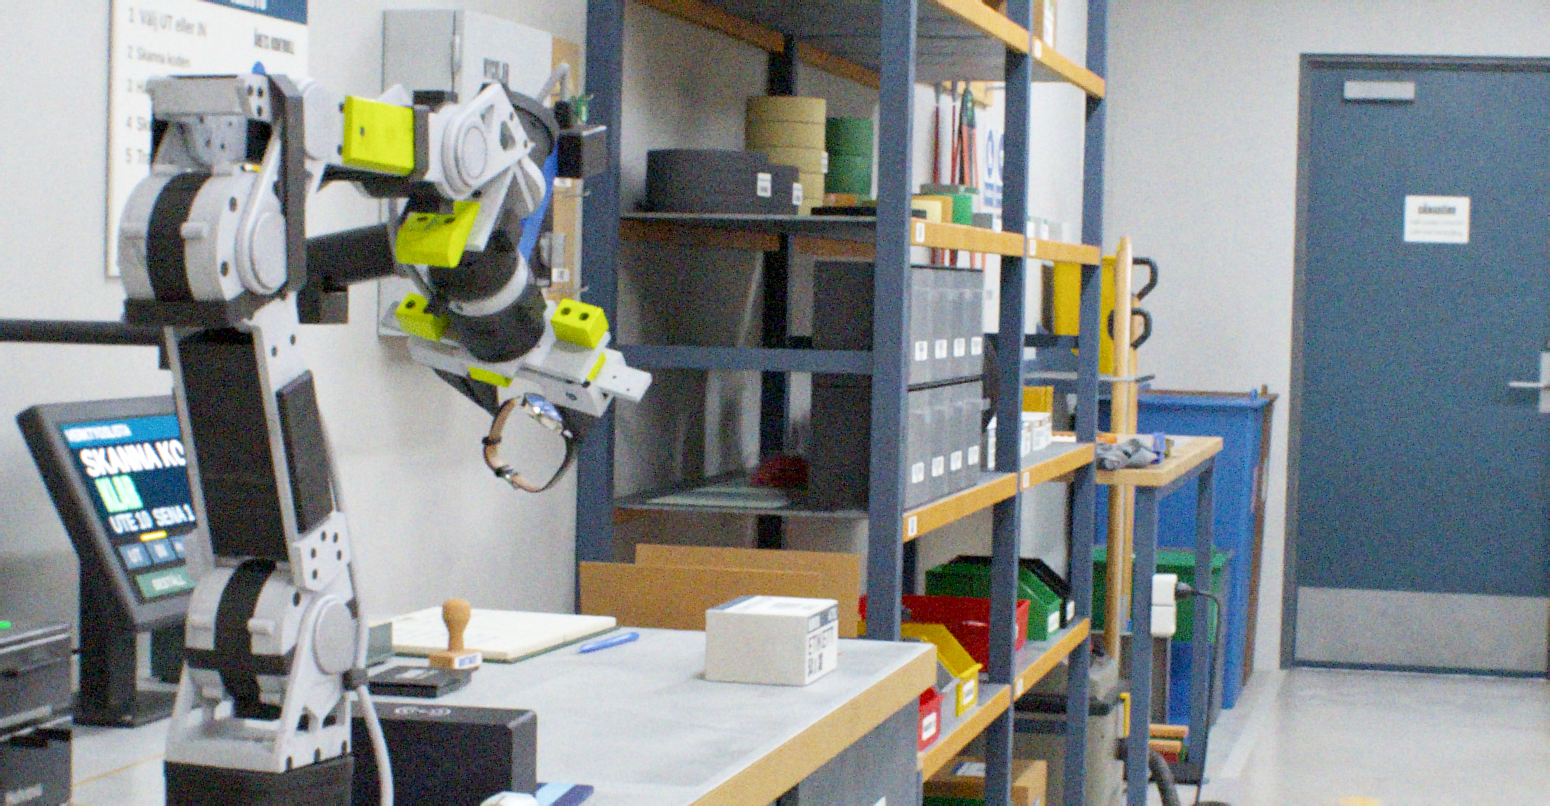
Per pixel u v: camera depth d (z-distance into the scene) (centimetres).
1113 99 940.6
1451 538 935.1
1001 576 469.6
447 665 253.2
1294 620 949.0
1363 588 942.9
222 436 152.6
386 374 309.5
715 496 398.2
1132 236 946.4
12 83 225.8
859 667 266.8
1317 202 939.2
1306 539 946.5
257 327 148.9
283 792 152.1
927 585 534.5
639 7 398.4
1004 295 466.8
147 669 252.6
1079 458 545.6
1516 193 923.6
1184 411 845.2
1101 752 590.2
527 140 176.1
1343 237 937.8
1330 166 937.5
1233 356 940.8
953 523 666.9
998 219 482.5
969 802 522.7
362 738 184.3
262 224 146.7
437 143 166.4
